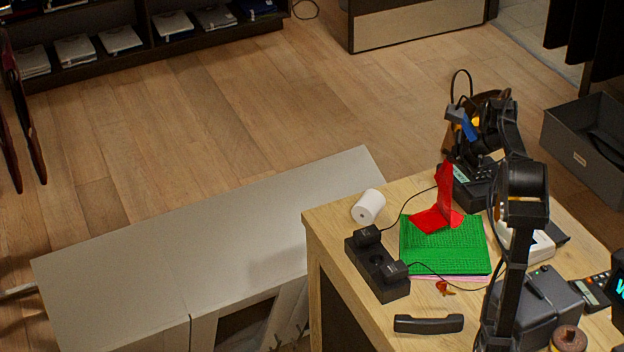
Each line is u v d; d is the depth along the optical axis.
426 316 1.849
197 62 4.647
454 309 1.863
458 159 1.857
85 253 2.231
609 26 3.050
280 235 2.364
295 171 2.484
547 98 4.247
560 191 3.629
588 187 3.641
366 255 1.952
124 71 4.598
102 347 2.103
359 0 4.432
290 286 2.343
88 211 3.618
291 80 4.454
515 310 1.456
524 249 1.364
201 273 2.261
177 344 2.332
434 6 4.670
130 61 4.600
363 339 2.035
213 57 4.687
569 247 2.012
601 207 3.531
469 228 2.056
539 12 5.050
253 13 4.752
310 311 2.403
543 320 1.670
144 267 2.241
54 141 4.066
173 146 3.995
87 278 2.195
